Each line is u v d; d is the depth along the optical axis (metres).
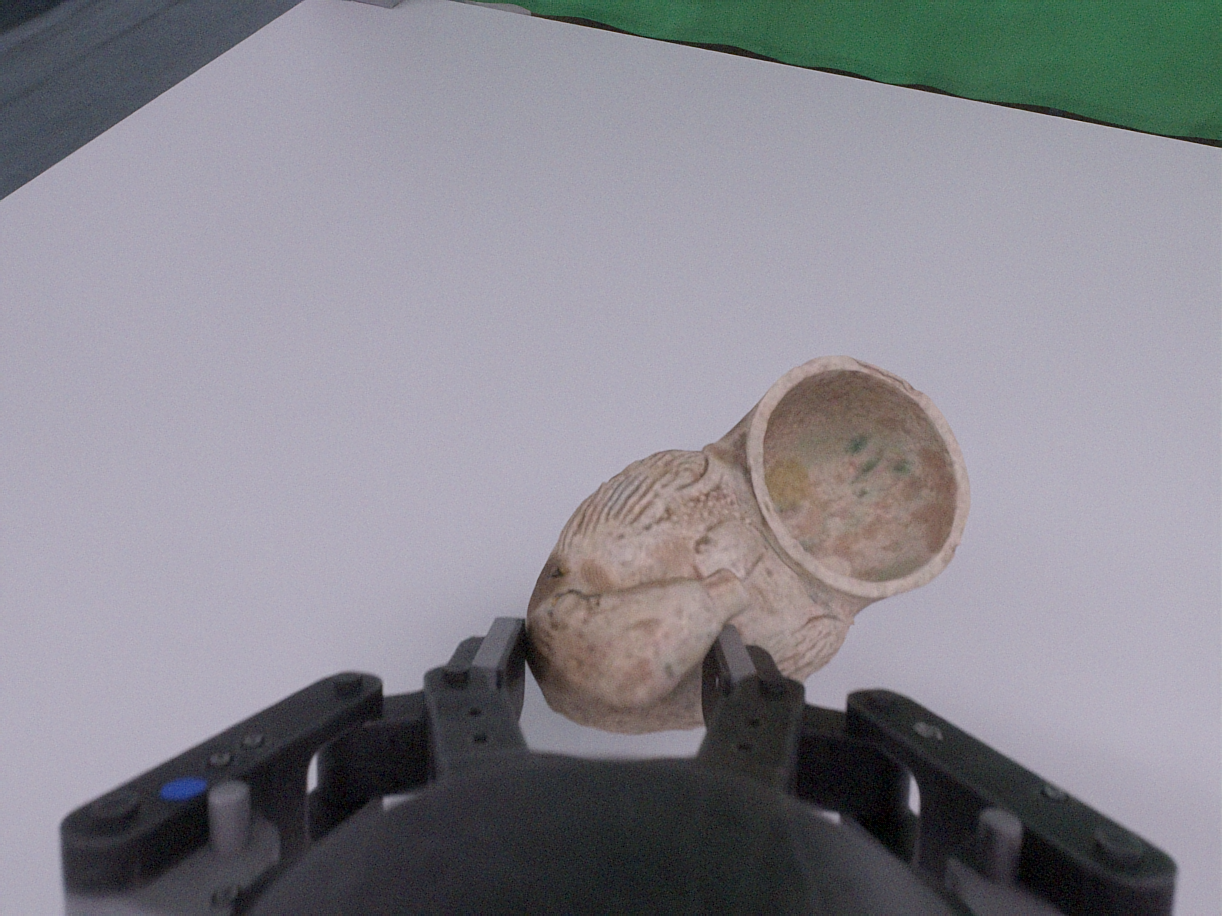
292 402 0.420
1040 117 0.617
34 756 0.305
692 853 0.053
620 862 0.052
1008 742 0.315
